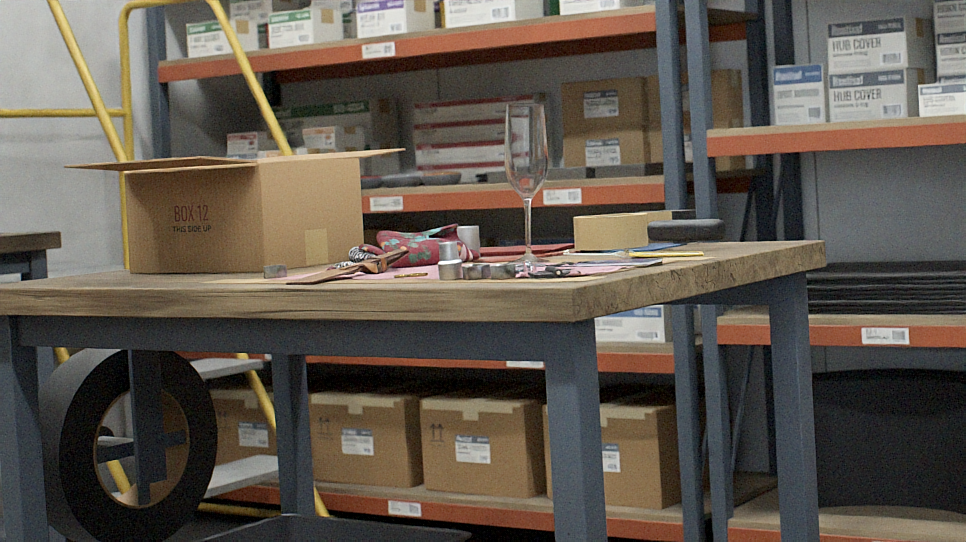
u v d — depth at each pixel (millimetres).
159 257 2334
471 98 4350
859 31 3607
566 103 4186
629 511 3669
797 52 3967
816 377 3666
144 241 2349
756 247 2198
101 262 4308
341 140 4342
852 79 3619
